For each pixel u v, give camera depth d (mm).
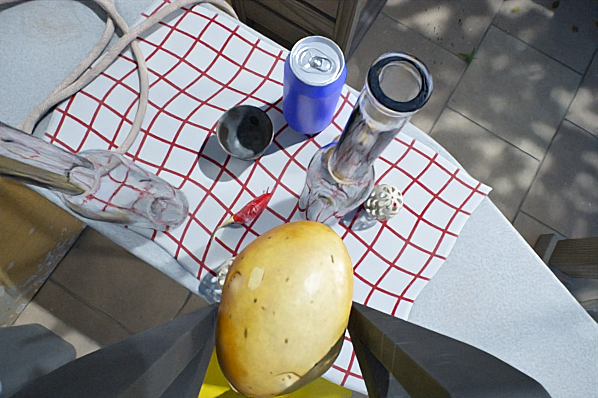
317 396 1204
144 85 456
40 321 1205
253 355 108
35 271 1152
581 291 1340
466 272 449
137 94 464
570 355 438
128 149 450
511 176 1407
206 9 492
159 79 469
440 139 1417
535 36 1531
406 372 86
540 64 1507
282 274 111
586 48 1536
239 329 110
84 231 1268
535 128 1451
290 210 448
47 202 1027
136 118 447
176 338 96
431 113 1435
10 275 1057
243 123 441
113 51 455
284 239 118
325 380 1215
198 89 470
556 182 1414
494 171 1407
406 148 472
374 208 406
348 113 476
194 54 479
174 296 1246
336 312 113
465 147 1418
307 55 358
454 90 1461
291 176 457
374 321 111
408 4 1521
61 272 1237
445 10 1527
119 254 1261
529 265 455
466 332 435
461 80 1470
